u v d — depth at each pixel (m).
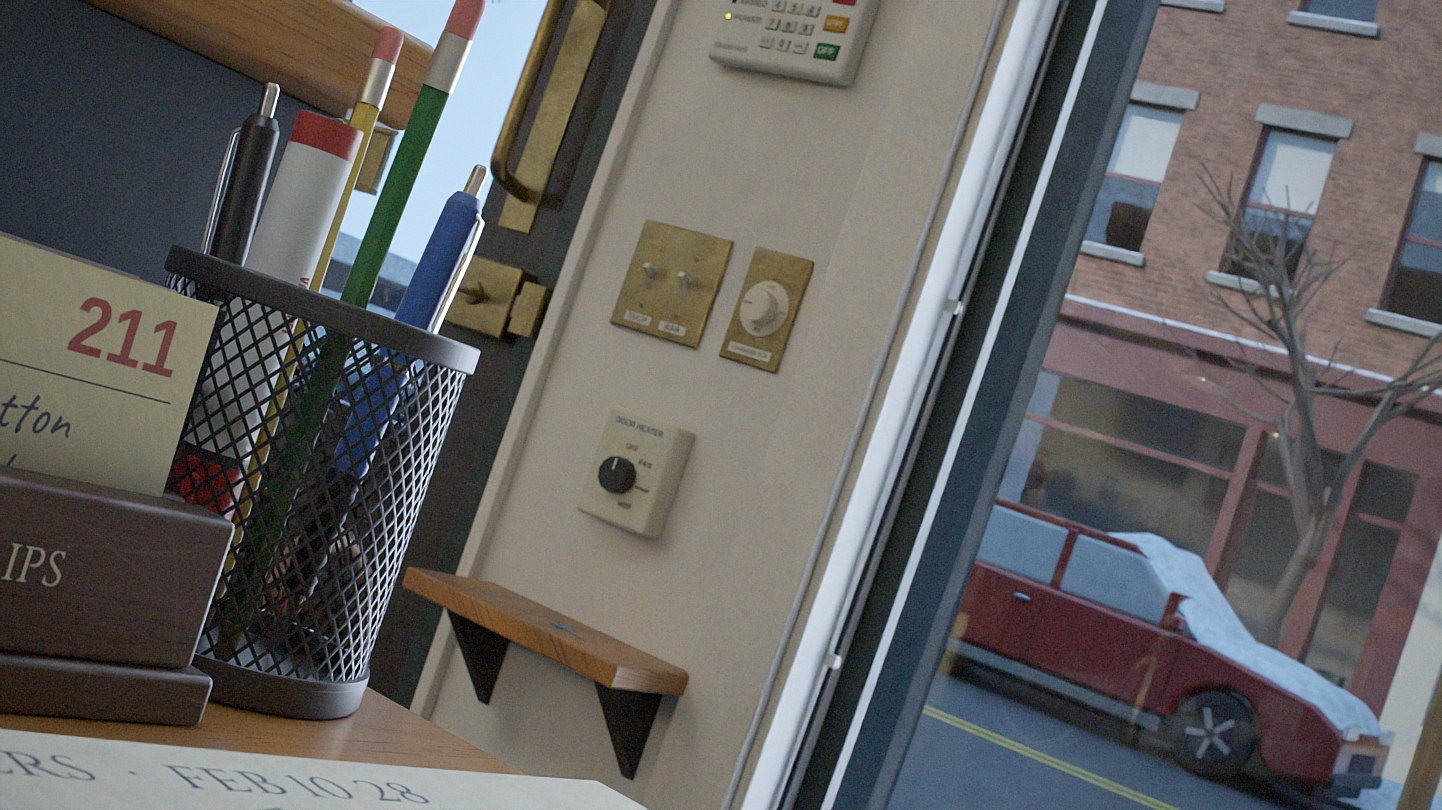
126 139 0.453
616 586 1.642
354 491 0.436
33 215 0.437
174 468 0.400
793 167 1.628
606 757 1.606
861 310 1.533
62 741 0.248
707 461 1.613
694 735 1.537
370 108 0.452
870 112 1.592
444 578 1.626
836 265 1.558
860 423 1.518
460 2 0.376
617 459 1.610
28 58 0.423
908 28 1.587
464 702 1.719
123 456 0.342
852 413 1.516
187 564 0.341
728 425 1.608
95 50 0.438
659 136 1.731
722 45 1.676
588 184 1.767
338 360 0.381
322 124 0.399
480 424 1.792
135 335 0.338
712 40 1.686
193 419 0.379
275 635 0.431
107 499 0.321
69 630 0.320
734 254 1.646
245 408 0.400
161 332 0.343
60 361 0.324
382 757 0.385
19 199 0.432
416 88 0.490
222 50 0.442
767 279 1.611
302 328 0.444
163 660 0.342
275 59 0.448
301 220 0.399
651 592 1.617
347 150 0.403
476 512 1.759
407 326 0.388
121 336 0.335
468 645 1.652
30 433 0.322
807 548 1.513
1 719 0.307
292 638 0.453
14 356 0.315
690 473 1.621
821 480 1.519
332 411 1.931
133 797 0.235
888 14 1.603
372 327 0.382
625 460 1.613
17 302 0.313
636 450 1.622
